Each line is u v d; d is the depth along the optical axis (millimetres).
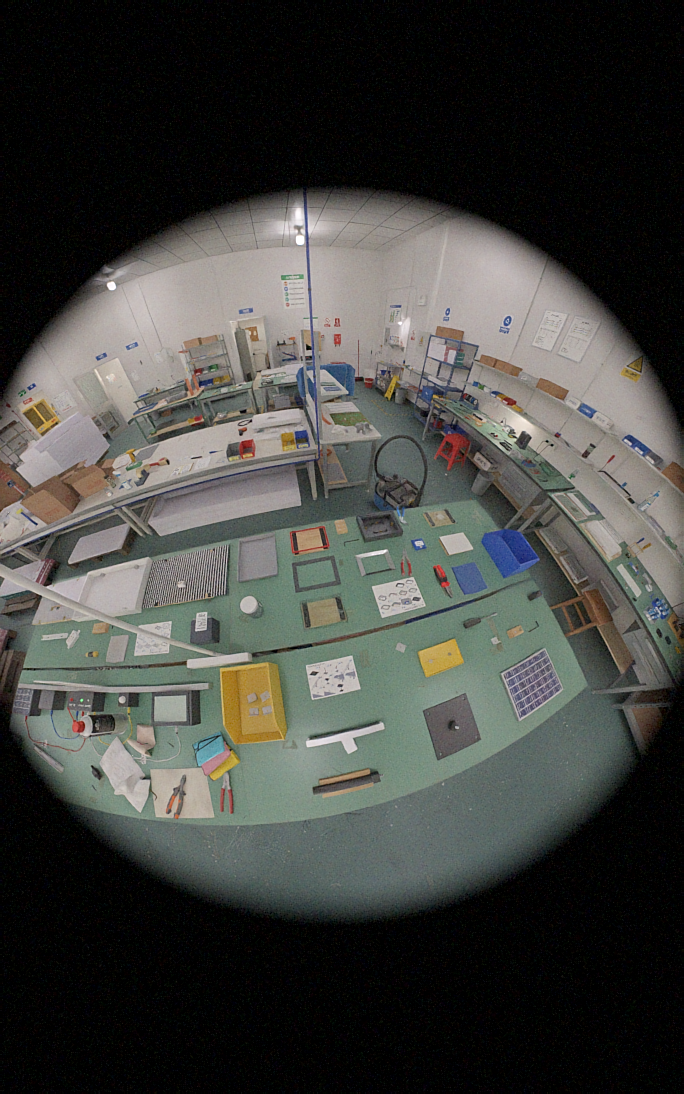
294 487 2253
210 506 2139
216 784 558
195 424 4162
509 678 753
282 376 3611
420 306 2853
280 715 678
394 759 632
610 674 1223
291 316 4014
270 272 3001
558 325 1133
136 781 499
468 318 2108
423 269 2293
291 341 4582
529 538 2202
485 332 1986
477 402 2545
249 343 5415
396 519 1227
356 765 625
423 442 3397
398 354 4211
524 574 1067
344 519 1300
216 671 817
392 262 2842
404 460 3029
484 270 1459
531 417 1874
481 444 2831
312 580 1073
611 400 1020
